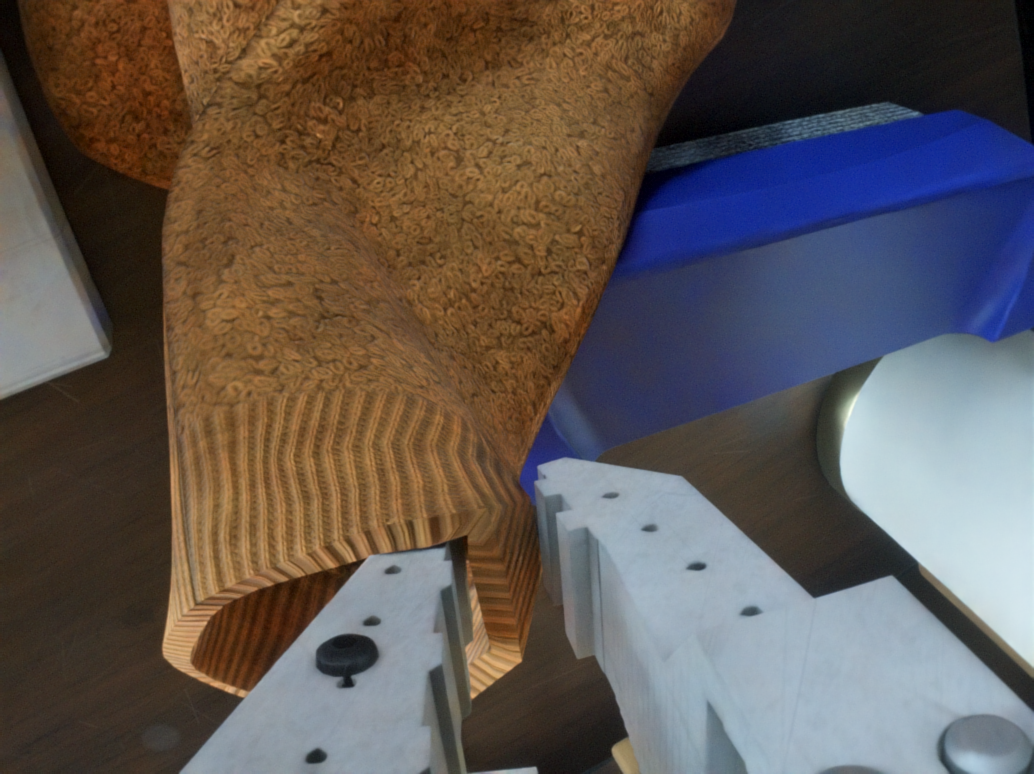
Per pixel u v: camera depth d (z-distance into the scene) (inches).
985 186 7.73
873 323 8.42
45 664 9.28
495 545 4.10
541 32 6.93
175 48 6.81
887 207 7.43
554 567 4.60
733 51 8.90
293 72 5.93
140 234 7.72
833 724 2.20
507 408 6.36
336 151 6.21
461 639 3.99
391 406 4.57
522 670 11.80
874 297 8.16
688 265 6.98
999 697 2.18
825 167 7.78
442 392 4.91
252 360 4.72
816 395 11.42
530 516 4.70
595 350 7.22
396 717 2.97
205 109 5.75
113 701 9.81
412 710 3.00
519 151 6.61
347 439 4.39
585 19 7.03
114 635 9.43
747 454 11.44
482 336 6.31
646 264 6.86
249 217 5.50
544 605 11.39
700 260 7.00
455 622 3.85
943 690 2.24
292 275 5.17
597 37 7.11
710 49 7.79
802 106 9.46
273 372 4.67
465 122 6.63
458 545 4.25
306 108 6.05
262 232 5.41
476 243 6.36
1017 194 7.99
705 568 3.60
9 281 6.87
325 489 4.21
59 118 6.90
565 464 4.76
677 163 8.59
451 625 3.83
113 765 10.23
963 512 9.27
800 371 8.46
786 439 11.58
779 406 11.27
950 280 8.46
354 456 4.32
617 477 4.53
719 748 2.65
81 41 6.47
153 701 10.00
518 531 4.45
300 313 4.96
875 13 9.25
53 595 8.95
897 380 10.43
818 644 2.49
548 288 6.34
